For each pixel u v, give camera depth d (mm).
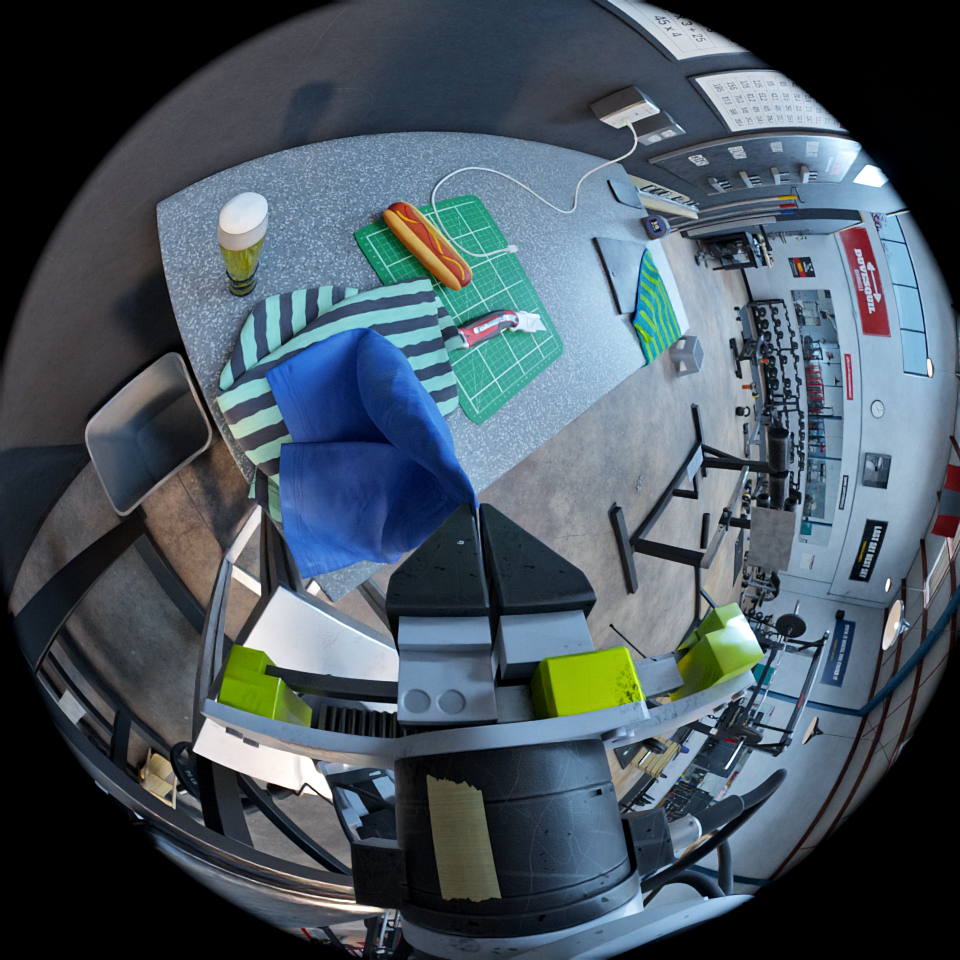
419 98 240
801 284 4097
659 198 828
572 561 2009
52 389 186
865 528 4842
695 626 3683
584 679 65
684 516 3023
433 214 373
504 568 98
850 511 5219
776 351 5516
